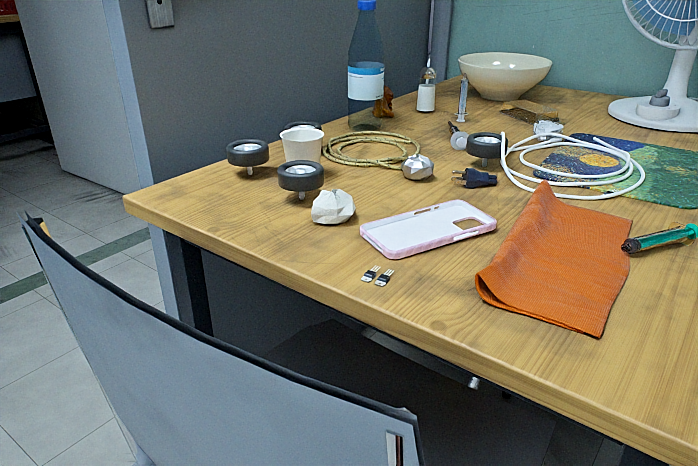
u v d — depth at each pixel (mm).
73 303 438
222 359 301
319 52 1088
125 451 1238
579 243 584
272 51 979
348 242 597
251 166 743
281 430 309
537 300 489
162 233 889
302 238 605
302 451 310
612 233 608
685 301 496
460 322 468
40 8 2317
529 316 476
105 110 2335
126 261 1992
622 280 524
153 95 801
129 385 437
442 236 602
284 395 287
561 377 408
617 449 1242
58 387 1420
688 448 354
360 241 599
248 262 587
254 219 648
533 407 1354
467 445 687
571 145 879
